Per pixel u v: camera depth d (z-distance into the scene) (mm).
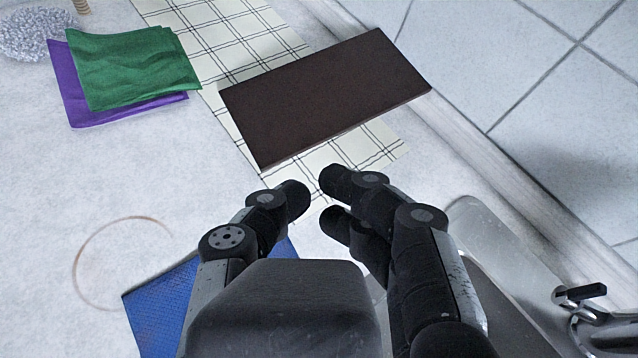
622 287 392
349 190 181
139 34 512
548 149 406
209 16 570
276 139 429
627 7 293
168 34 526
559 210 418
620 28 303
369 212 164
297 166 440
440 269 113
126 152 411
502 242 429
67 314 313
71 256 339
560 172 407
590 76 338
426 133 511
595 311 350
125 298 324
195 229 375
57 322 308
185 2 579
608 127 346
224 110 469
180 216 380
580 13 321
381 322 583
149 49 490
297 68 482
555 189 422
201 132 444
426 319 99
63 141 405
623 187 360
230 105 450
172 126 442
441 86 487
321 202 418
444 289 105
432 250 122
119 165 400
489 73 421
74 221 358
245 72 514
